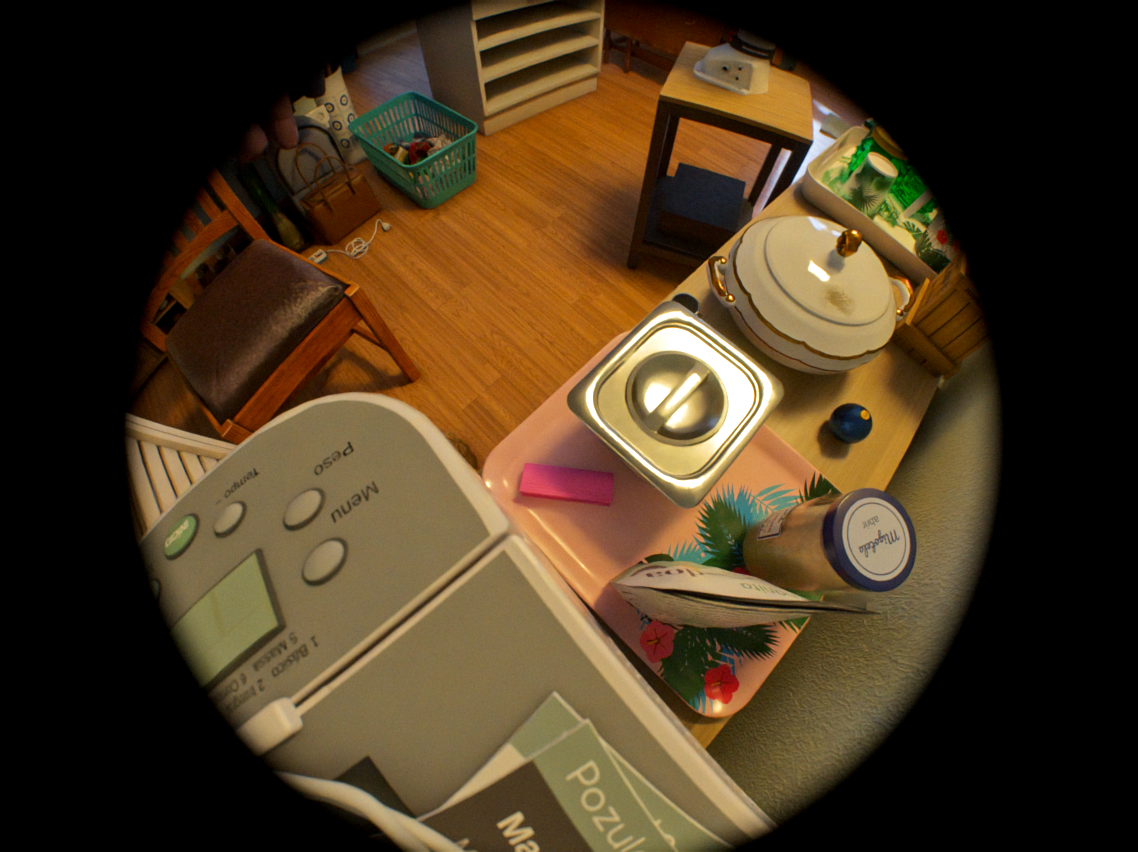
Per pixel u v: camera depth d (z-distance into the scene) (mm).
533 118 1882
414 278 1512
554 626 129
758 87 907
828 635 384
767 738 336
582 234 1587
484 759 115
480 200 1661
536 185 1692
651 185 1162
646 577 283
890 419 482
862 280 403
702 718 371
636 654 393
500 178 1711
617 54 2159
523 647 127
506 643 127
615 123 1867
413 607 133
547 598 133
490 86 1783
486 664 125
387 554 142
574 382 481
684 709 374
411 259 1546
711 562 421
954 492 355
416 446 165
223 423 808
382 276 1518
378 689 122
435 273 1519
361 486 159
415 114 1693
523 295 1480
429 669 124
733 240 584
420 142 1654
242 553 152
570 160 1755
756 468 456
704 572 296
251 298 841
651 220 1418
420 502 151
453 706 120
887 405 489
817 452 467
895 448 469
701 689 375
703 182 1357
